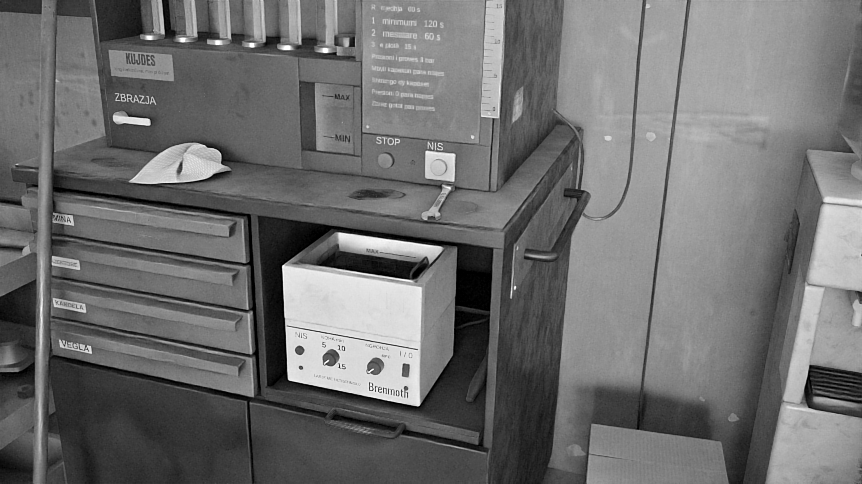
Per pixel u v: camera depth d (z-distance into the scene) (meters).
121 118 1.462
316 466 1.402
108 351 1.469
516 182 1.363
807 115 1.692
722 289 1.869
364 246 1.474
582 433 2.109
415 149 1.323
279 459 1.424
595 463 1.695
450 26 1.238
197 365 1.379
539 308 1.558
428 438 1.314
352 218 1.214
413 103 1.298
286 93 1.364
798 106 1.692
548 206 1.479
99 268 1.411
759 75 1.696
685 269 1.881
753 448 1.707
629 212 1.879
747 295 1.855
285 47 1.408
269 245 1.342
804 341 1.345
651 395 2.012
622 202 1.723
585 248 1.941
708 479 1.653
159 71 1.429
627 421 2.057
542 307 1.591
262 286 1.338
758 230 1.800
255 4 1.445
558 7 1.600
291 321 1.367
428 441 1.309
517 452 1.539
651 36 1.738
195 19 1.493
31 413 1.588
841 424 1.371
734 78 1.713
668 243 1.874
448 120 1.289
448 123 1.290
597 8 1.754
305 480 1.420
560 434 2.131
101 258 1.369
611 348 2.005
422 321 1.294
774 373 1.544
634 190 1.858
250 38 1.540
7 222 1.788
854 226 1.262
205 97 1.417
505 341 1.280
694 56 1.724
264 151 1.415
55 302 1.471
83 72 2.235
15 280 1.505
